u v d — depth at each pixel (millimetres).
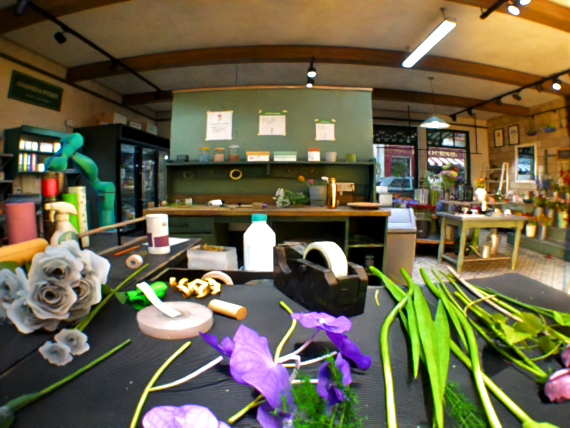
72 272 345
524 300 491
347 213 2220
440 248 3731
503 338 348
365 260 2500
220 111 2730
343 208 2439
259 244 797
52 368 272
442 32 2272
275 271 633
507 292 543
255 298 575
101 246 999
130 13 2207
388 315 460
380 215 2223
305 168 2760
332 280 463
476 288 566
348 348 304
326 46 3301
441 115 6633
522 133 5356
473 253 3573
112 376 282
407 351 362
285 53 3311
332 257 494
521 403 215
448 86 4498
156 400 252
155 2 2082
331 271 473
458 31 2541
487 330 394
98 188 1668
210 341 279
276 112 2732
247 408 241
